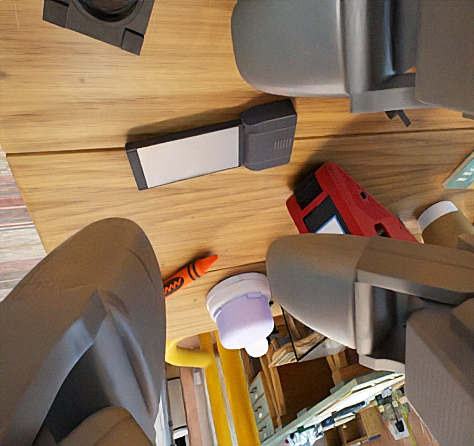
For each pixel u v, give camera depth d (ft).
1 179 3.790
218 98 0.692
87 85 0.594
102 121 0.654
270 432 7.587
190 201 0.901
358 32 0.200
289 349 6.143
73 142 0.669
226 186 0.899
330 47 0.207
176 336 1.568
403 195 1.215
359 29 0.200
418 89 0.174
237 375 4.231
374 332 0.287
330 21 0.201
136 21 0.411
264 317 1.252
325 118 0.822
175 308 1.349
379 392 5.739
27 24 0.502
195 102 0.683
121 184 0.786
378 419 7.478
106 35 0.413
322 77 0.220
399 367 0.285
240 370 4.286
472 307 0.214
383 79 0.221
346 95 0.224
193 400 9.121
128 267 0.166
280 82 0.243
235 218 1.018
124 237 0.187
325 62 0.213
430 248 0.268
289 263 0.315
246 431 3.943
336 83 0.217
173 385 11.231
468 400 0.189
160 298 0.195
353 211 0.858
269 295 1.347
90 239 0.181
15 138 0.628
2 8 0.479
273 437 7.170
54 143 0.659
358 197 0.942
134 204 0.847
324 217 0.888
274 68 0.239
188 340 9.205
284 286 0.324
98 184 0.766
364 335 0.288
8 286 5.218
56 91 0.586
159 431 7.657
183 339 9.043
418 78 0.172
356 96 0.215
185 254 1.082
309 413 5.585
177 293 1.261
